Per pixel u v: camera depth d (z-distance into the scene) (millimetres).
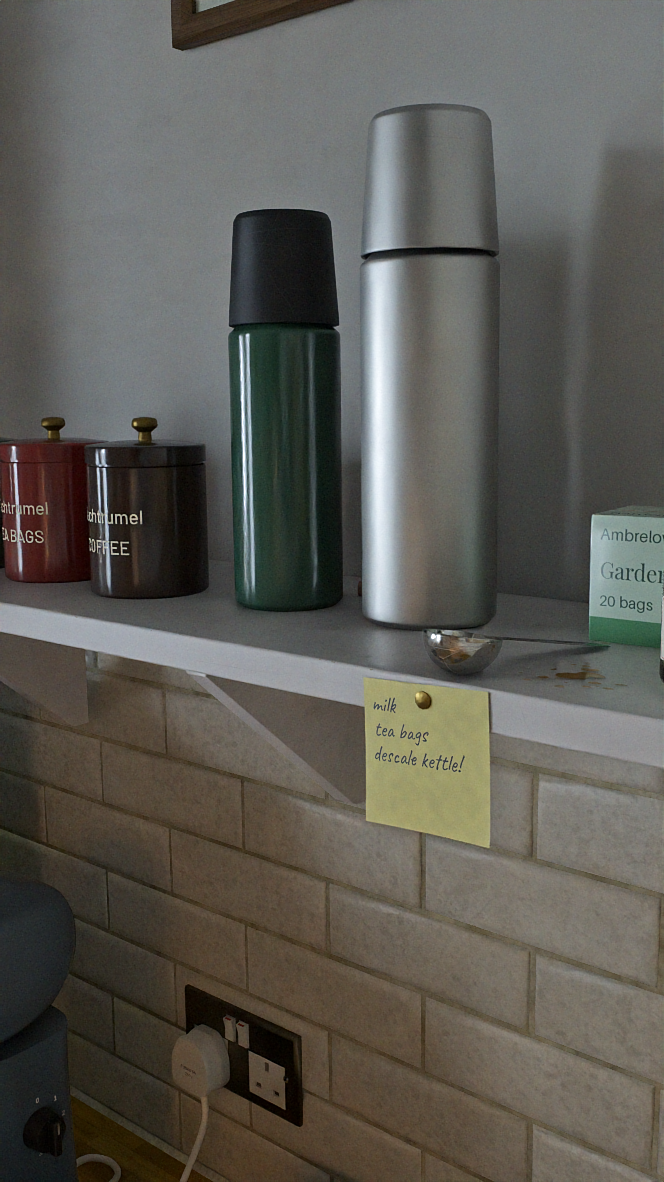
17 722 1236
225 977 1068
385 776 590
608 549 637
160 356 1028
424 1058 928
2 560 962
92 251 1069
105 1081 1215
